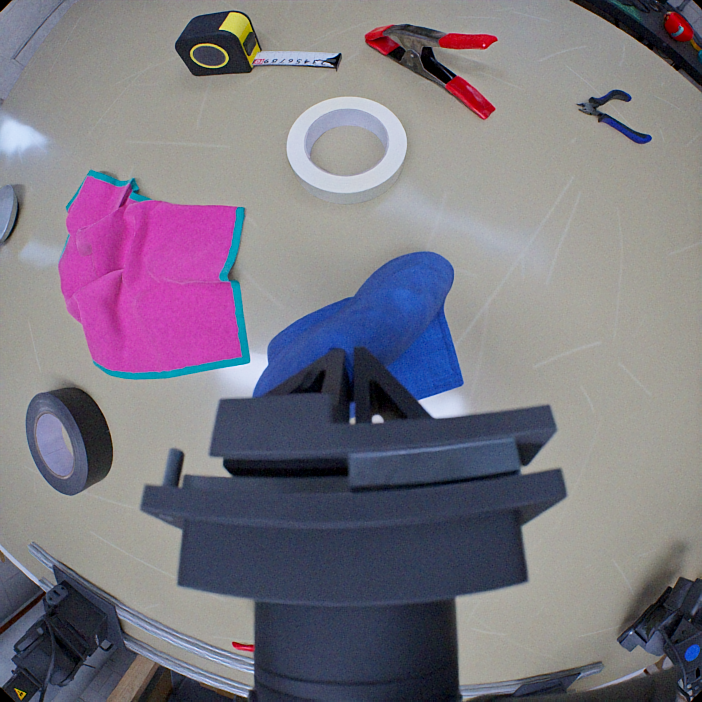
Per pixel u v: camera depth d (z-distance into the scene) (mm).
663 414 318
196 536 70
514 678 343
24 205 332
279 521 68
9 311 340
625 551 327
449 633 63
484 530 66
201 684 998
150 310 321
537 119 307
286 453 79
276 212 322
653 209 306
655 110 294
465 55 305
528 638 338
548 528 329
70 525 352
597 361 319
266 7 308
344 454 80
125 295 329
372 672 50
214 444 82
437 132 313
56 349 338
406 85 311
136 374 332
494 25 300
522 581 57
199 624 351
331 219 321
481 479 75
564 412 322
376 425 81
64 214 330
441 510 67
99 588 357
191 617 351
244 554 67
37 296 337
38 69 320
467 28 302
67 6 354
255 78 315
